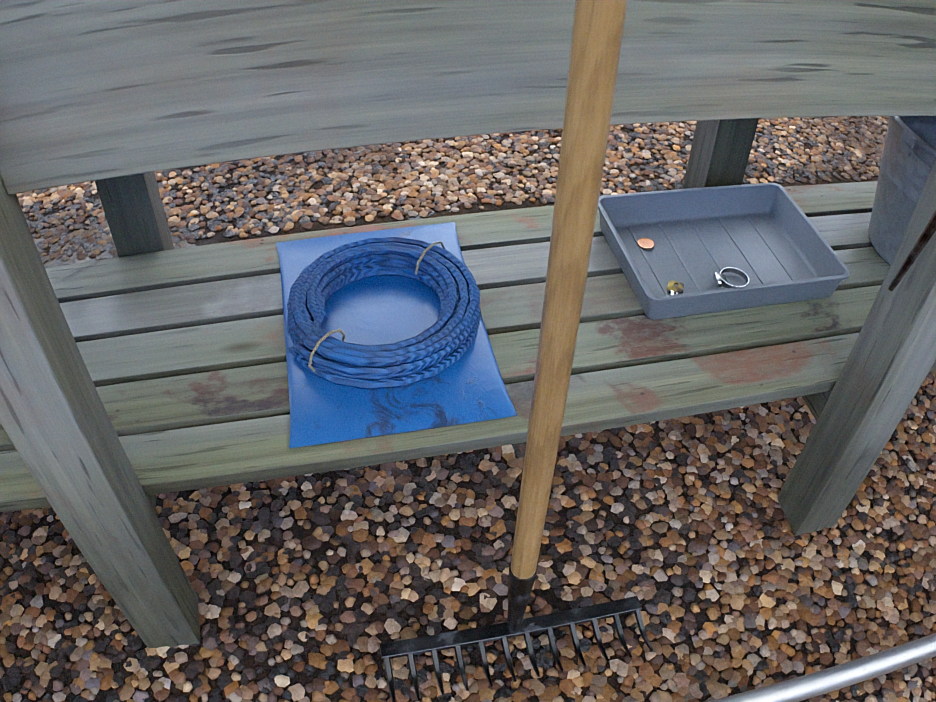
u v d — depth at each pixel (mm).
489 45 555
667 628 1029
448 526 1137
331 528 1128
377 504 1160
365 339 1013
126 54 500
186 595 974
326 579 1069
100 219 1620
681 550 1113
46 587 1033
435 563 1091
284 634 1009
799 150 1880
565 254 538
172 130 549
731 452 1236
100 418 737
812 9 576
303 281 1030
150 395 953
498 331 1053
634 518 1154
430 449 917
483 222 1203
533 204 1682
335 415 930
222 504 1149
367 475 1192
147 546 833
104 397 948
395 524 1134
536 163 1782
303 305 998
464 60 560
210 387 964
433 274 1057
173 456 891
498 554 1105
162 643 979
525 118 604
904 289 828
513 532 1132
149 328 1037
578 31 430
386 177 1730
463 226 1195
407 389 957
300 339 974
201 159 571
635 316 1069
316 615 1031
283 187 1701
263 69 532
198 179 1722
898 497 1173
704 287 1111
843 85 635
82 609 1017
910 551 1109
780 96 632
